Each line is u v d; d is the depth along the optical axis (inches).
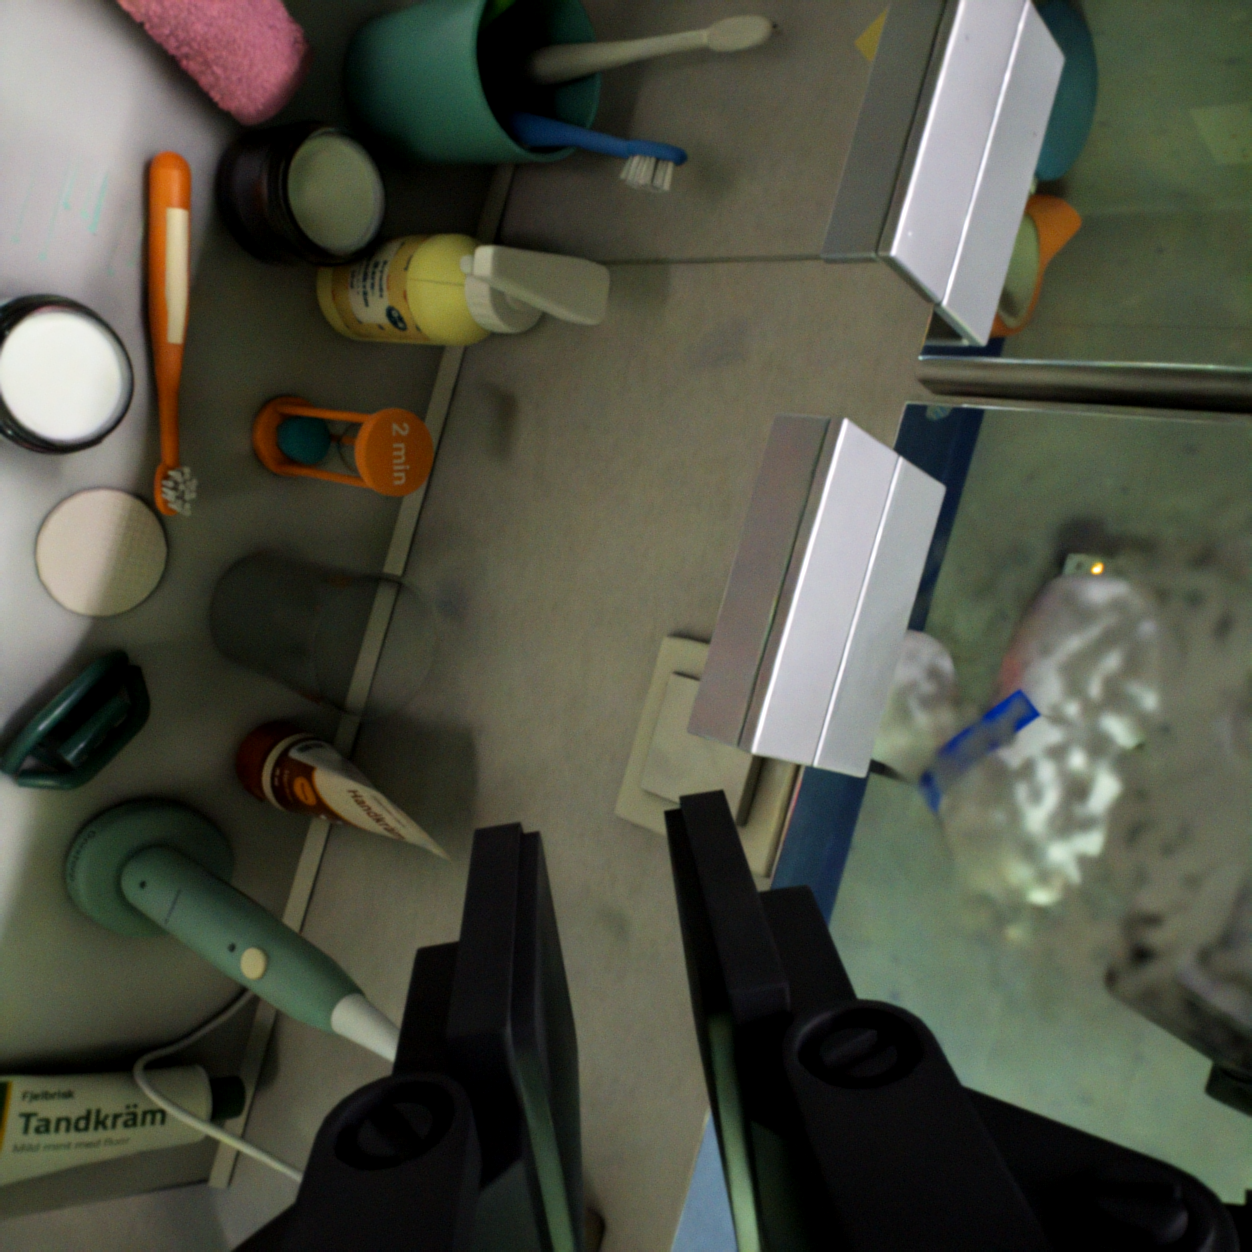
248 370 21.59
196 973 23.28
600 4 24.15
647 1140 18.28
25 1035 20.93
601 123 23.44
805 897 4.79
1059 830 8.46
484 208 24.77
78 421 17.80
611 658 20.63
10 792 19.92
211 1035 23.82
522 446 23.15
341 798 20.79
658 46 19.94
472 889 4.60
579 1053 19.44
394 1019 22.38
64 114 18.47
